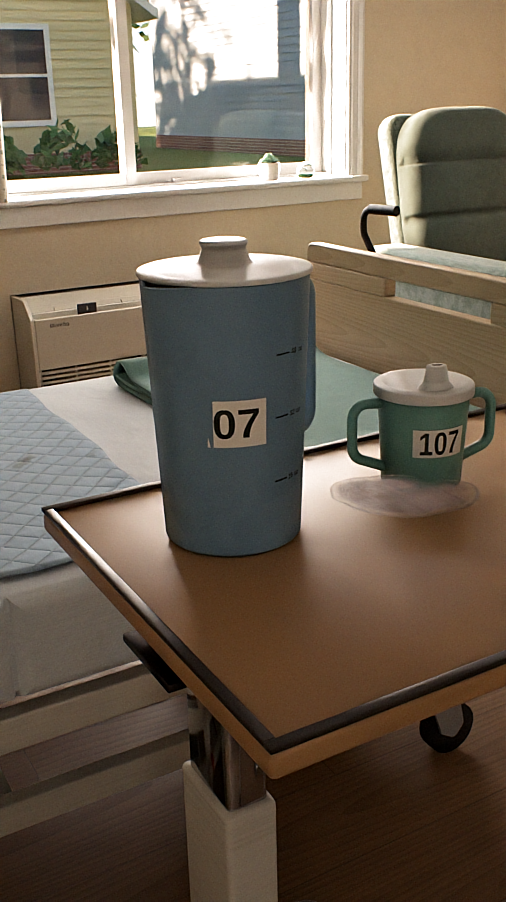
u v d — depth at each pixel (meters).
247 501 0.703
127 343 3.414
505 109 4.216
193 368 0.665
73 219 3.381
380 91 3.874
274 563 0.711
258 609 0.647
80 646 1.212
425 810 1.599
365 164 3.937
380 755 1.736
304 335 0.696
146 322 0.671
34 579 1.197
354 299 2.158
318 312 2.297
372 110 3.881
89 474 1.504
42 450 1.620
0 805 1.388
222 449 0.686
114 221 3.475
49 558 1.226
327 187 3.860
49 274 3.411
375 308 2.096
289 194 3.783
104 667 1.243
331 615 0.637
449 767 1.700
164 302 0.646
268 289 0.651
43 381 3.310
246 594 0.667
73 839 1.557
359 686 0.559
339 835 1.550
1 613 1.150
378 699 0.540
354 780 1.674
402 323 2.024
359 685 0.560
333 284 2.223
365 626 0.623
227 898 0.737
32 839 1.559
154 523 0.784
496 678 0.576
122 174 3.546
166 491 0.727
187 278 0.652
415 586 0.672
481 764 1.706
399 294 3.275
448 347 1.910
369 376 1.953
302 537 0.752
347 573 0.693
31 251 3.356
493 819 1.575
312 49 3.821
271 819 0.729
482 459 0.903
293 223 3.847
